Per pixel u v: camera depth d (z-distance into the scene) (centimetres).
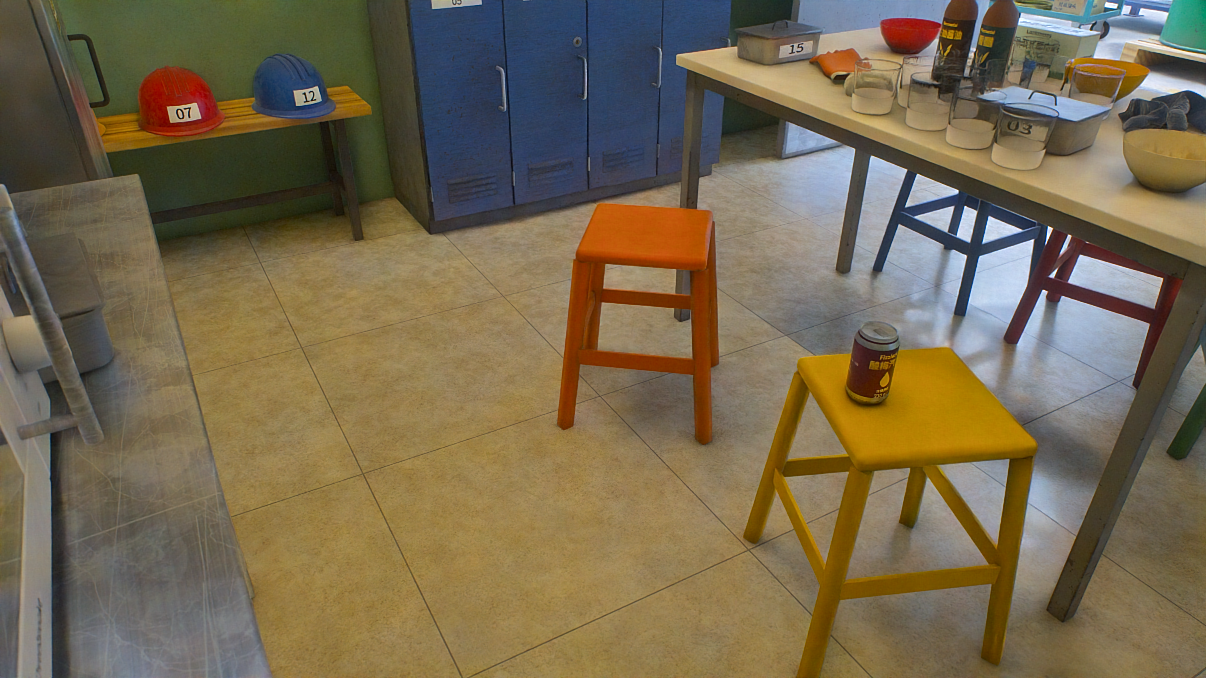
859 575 159.0
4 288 74.0
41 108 132.7
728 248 282.0
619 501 176.3
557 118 288.6
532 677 139.8
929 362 140.0
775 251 280.1
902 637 146.9
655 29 291.5
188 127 243.6
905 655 143.7
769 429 197.5
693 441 193.5
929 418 126.8
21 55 128.3
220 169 284.8
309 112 258.1
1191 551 164.5
